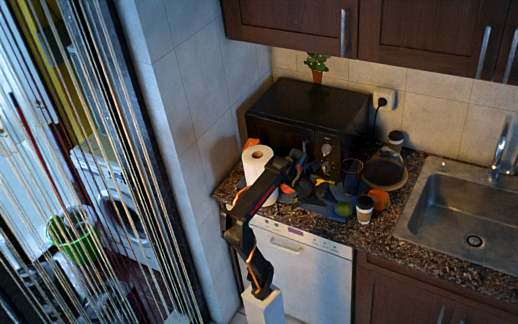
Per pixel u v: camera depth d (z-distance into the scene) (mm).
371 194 1846
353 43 1585
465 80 1817
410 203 1871
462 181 1952
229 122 2048
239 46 1966
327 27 1608
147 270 2897
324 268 2025
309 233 1921
